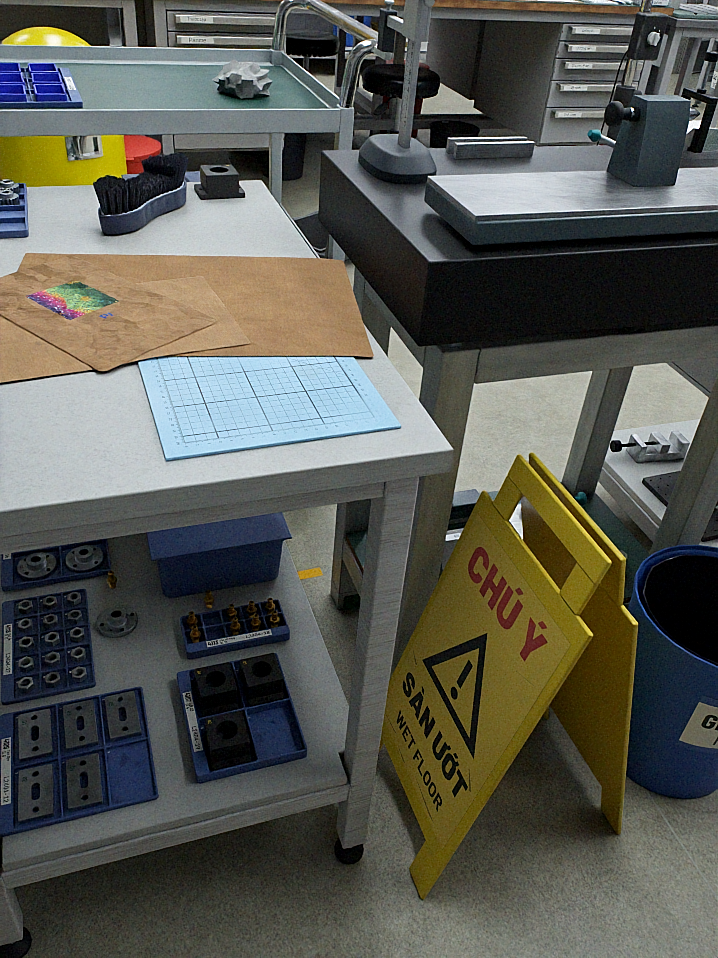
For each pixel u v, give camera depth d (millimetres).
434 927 1139
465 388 1012
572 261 908
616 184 983
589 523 942
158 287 979
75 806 999
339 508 1492
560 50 3281
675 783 1301
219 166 1264
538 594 985
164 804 1021
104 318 901
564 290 928
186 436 736
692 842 1269
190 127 1307
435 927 1139
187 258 1056
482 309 908
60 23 3495
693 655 1136
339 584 1566
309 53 3975
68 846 970
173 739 1097
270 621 1252
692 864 1240
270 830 1235
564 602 944
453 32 4171
